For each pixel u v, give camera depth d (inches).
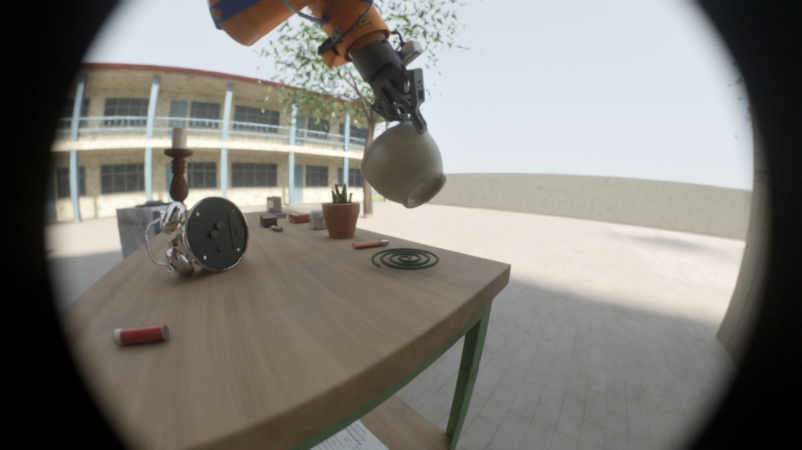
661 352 28.65
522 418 24.54
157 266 9.20
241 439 2.61
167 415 2.19
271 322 6.65
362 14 9.66
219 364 4.18
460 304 8.88
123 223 43.42
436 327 7.50
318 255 14.99
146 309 5.22
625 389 23.82
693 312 37.31
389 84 12.17
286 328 6.47
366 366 5.23
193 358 4.03
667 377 21.89
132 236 44.41
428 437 17.65
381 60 11.15
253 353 4.97
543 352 39.49
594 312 51.99
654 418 15.88
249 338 5.57
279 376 4.38
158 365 3.26
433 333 7.41
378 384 5.55
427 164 13.63
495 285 11.95
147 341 3.70
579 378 29.96
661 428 13.69
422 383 33.98
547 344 41.94
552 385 29.98
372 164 14.05
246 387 3.75
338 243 18.72
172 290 7.13
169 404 2.45
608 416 20.13
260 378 4.16
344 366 5.14
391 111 13.87
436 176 14.02
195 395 2.99
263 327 6.28
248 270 11.03
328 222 20.06
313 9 9.83
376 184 14.76
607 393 24.53
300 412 3.69
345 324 7.16
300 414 3.69
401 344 6.27
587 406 23.43
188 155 14.17
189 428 2.19
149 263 9.33
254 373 4.26
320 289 9.75
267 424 3.08
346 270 12.45
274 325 6.51
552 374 32.66
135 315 4.63
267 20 7.60
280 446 3.24
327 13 9.60
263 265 12.09
